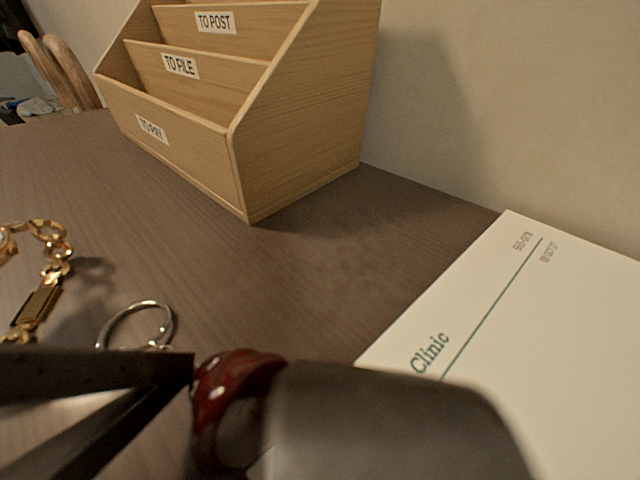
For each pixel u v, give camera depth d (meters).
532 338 0.110
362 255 0.149
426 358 0.104
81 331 0.115
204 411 0.063
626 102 0.127
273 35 0.173
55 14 0.786
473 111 0.173
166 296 0.129
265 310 0.122
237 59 0.154
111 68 0.264
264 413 0.076
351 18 0.147
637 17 0.114
